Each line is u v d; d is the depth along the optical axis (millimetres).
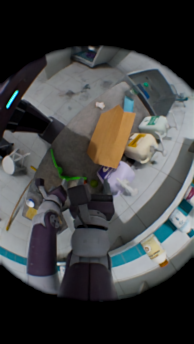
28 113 314
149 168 452
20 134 882
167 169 336
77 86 785
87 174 594
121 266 193
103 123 358
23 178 1043
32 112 348
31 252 58
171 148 352
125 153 557
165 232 183
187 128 234
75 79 683
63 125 903
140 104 431
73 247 78
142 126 475
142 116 488
